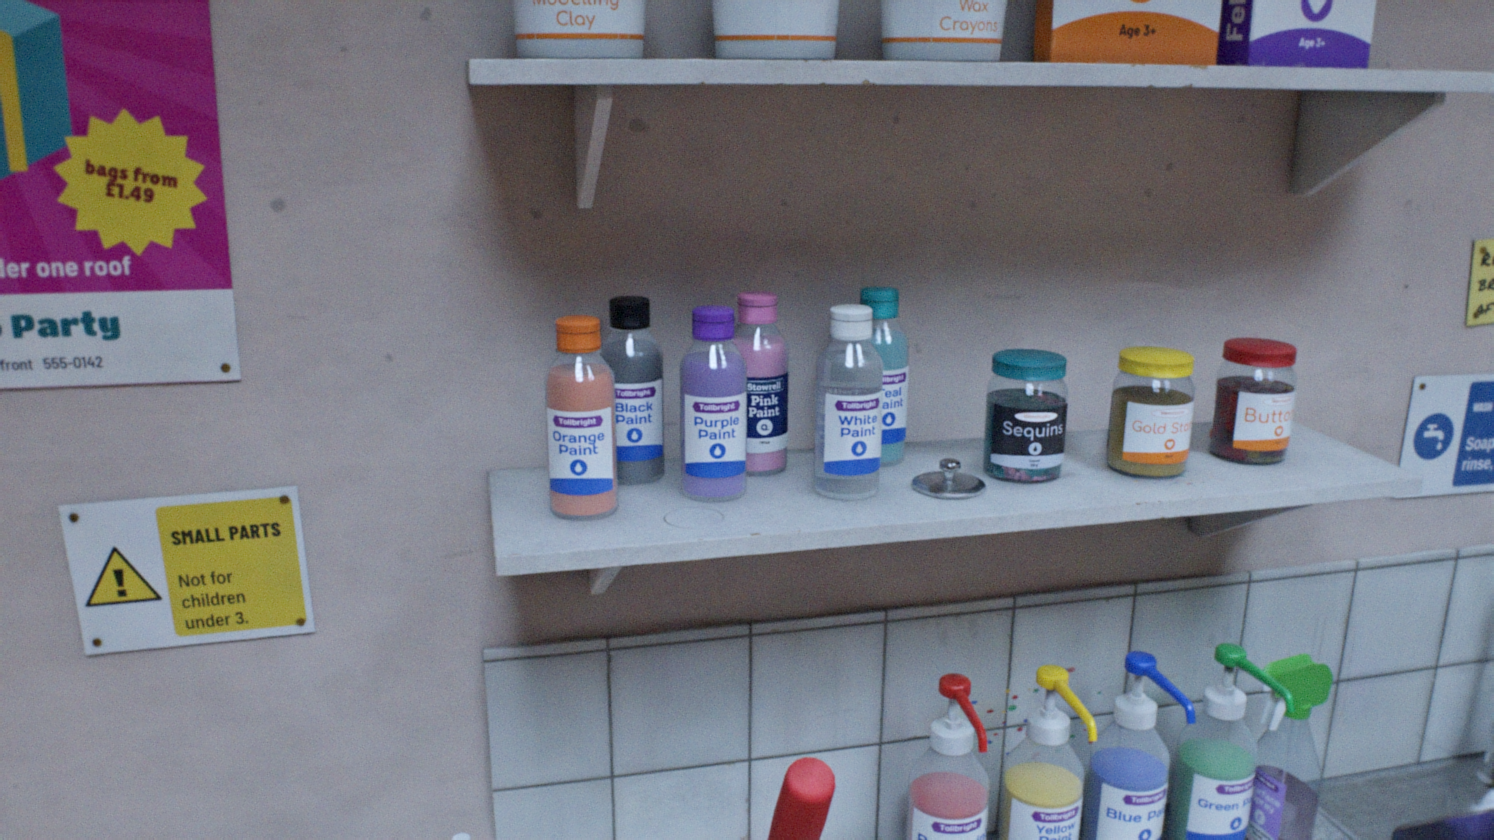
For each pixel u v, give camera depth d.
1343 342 1.357
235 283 1.069
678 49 1.103
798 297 1.194
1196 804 1.338
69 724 1.141
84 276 1.035
